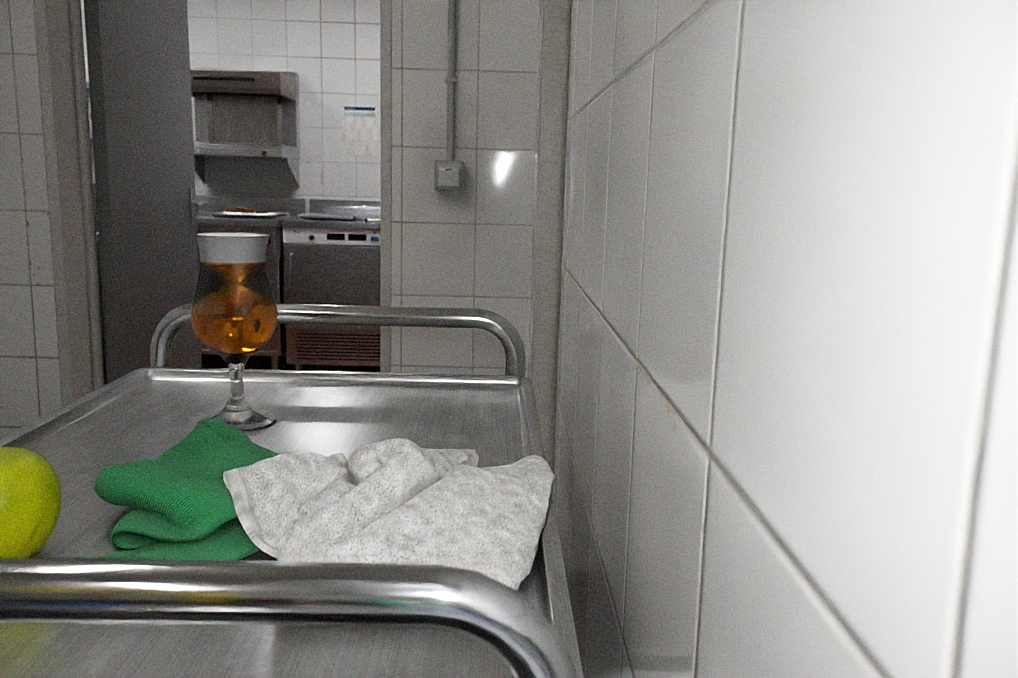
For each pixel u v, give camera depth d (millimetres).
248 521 573
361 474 601
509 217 2396
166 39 3069
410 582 346
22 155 2357
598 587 765
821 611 255
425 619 346
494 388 1051
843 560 240
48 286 2419
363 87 5248
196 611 343
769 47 317
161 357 1066
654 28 556
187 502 596
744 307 339
